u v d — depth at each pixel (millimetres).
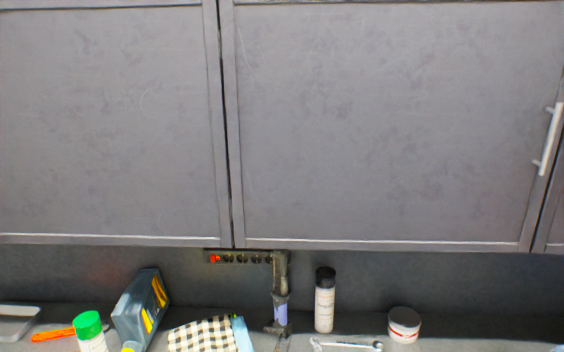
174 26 778
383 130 835
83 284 1379
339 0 739
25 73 831
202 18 769
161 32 783
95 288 1383
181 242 969
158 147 880
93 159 900
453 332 1257
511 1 726
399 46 768
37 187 937
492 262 1248
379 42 767
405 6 740
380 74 791
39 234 987
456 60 772
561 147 822
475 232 916
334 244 945
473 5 732
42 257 1344
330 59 785
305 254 1276
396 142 843
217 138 859
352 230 932
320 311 1233
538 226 898
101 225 968
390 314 1245
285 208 920
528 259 1236
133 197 933
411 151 849
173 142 873
